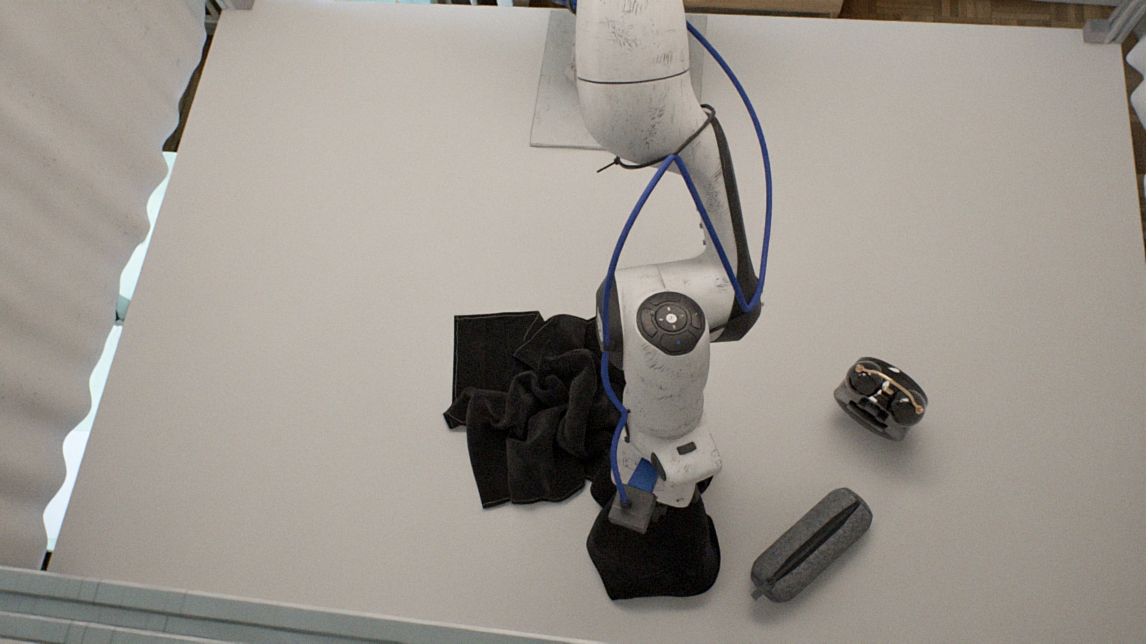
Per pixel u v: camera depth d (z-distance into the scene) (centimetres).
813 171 139.9
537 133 145.6
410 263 140.4
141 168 144.7
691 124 85.1
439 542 124.6
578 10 82.1
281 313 139.3
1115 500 118.6
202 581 125.5
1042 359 126.2
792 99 144.9
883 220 135.9
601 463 126.0
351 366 135.1
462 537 124.5
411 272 139.9
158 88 149.0
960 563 117.5
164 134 152.2
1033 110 140.3
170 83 152.7
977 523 119.1
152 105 146.8
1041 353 126.5
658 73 81.0
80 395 134.2
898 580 117.5
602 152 144.5
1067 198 134.5
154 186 149.1
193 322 140.1
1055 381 124.9
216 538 127.5
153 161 146.3
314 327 138.0
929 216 135.5
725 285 94.0
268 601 37.8
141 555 127.6
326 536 126.3
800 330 130.9
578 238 139.4
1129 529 117.1
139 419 135.1
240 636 38.0
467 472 127.7
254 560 125.9
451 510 126.0
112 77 137.1
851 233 135.6
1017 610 114.9
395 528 125.8
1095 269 130.2
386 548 124.9
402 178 146.1
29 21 118.7
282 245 143.6
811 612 117.0
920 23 147.9
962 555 117.8
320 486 128.9
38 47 119.6
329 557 125.2
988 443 122.7
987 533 118.5
